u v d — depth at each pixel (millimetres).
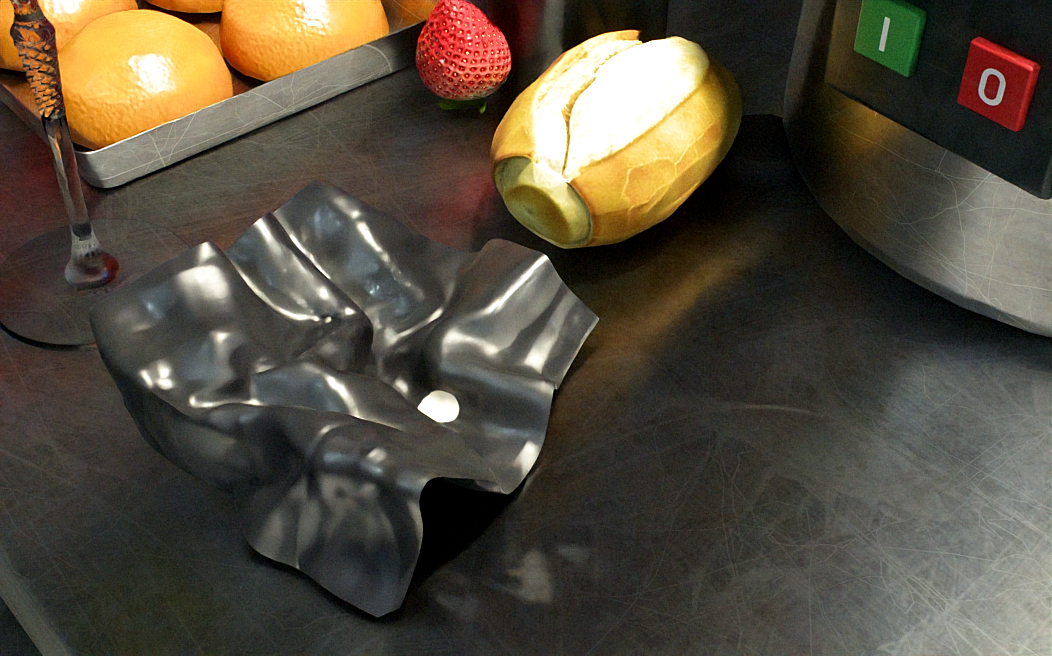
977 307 478
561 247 512
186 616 400
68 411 461
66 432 454
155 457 446
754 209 545
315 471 385
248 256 453
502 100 603
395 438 394
